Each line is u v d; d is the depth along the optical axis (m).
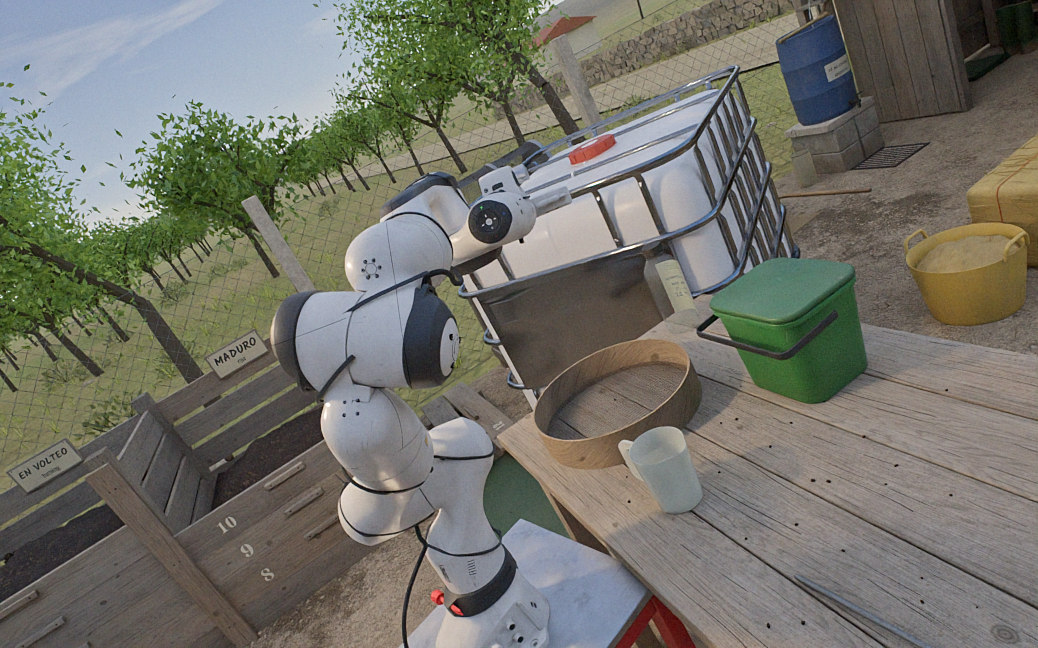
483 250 1.038
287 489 2.719
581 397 1.546
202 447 3.445
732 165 2.178
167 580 2.594
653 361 1.514
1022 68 4.482
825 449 1.025
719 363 1.394
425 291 0.722
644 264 1.938
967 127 4.020
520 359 2.349
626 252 1.942
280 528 2.735
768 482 1.019
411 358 0.682
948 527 0.809
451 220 1.046
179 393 3.357
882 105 4.725
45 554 2.731
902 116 4.639
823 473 0.983
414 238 0.771
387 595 2.582
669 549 0.992
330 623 2.594
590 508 1.166
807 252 3.530
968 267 2.289
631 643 0.995
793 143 4.343
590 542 1.604
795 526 0.920
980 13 5.142
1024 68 4.463
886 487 0.906
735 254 1.970
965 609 0.714
